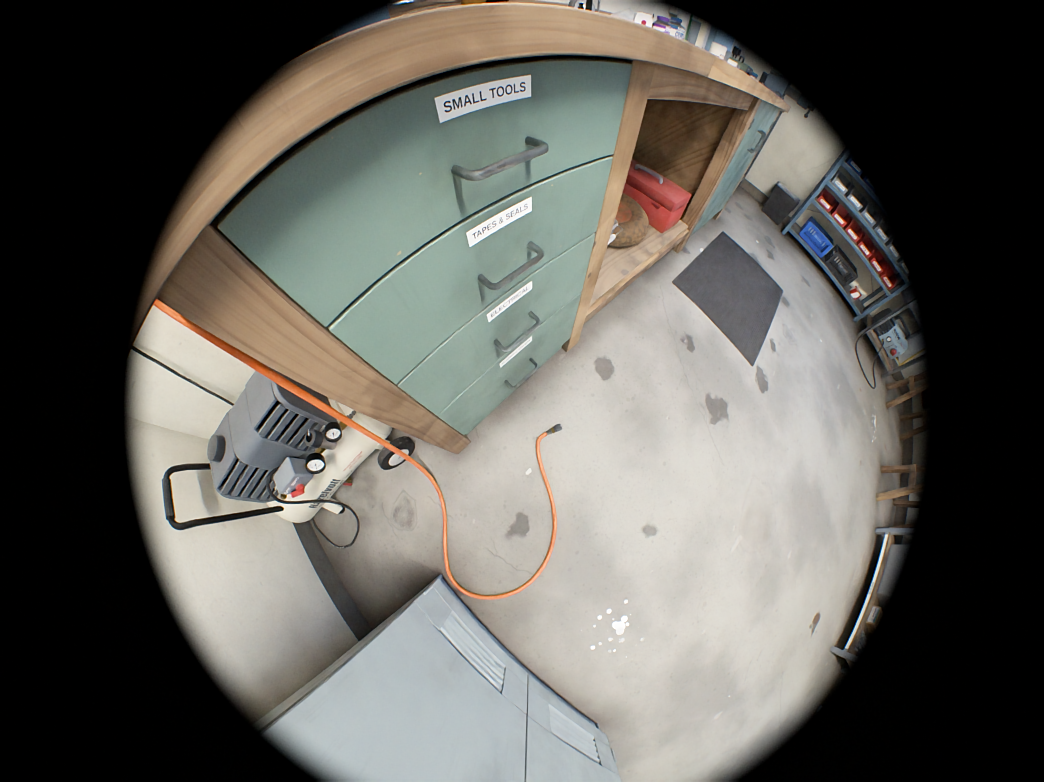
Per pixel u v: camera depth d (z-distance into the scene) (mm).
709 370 948
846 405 886
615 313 1021
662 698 591
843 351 993
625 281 876
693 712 548
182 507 292
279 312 153
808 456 823
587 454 869
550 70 136
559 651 682
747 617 656
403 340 313
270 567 492
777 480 806
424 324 322
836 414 873
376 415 376
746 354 966
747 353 968
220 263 86
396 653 340
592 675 648
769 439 858
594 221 416
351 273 190
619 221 885
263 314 141
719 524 779
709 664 615
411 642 395
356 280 200
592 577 755
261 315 140
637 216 844
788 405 897
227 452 337
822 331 1030
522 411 913
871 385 920
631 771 471
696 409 903
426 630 462
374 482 849
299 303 165
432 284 281
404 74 73
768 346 985
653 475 842
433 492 841
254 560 451
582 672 653
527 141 197
